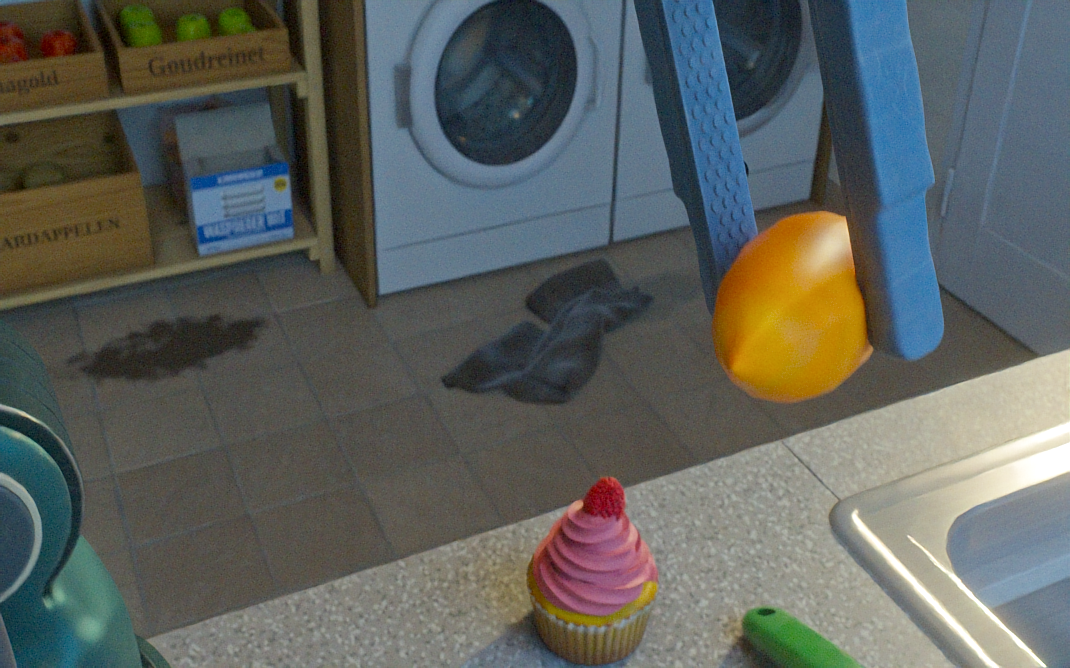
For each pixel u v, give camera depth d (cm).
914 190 27.9
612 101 272.1
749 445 227.6
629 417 234.0
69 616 35.5
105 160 281.8
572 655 56.9
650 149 283.3
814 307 27.4
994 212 259.1
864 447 72.1
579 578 55.4
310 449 223.4
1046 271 247.4
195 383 240.3
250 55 249.1
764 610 58.6
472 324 261.2
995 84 251.0
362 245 261.1
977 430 73.7
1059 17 234.1
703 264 35.0
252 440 225.2
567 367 241.7
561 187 276.1
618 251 290.4
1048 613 74.5
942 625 59.4
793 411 236.8
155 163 293.8
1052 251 246.3
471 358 243.2
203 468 218.1
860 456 71.3
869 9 26.7
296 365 246.4
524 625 59.4
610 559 55.3
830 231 30.4
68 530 34.1
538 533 65.0
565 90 262.7
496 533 65.0
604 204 284.2
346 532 204.6
